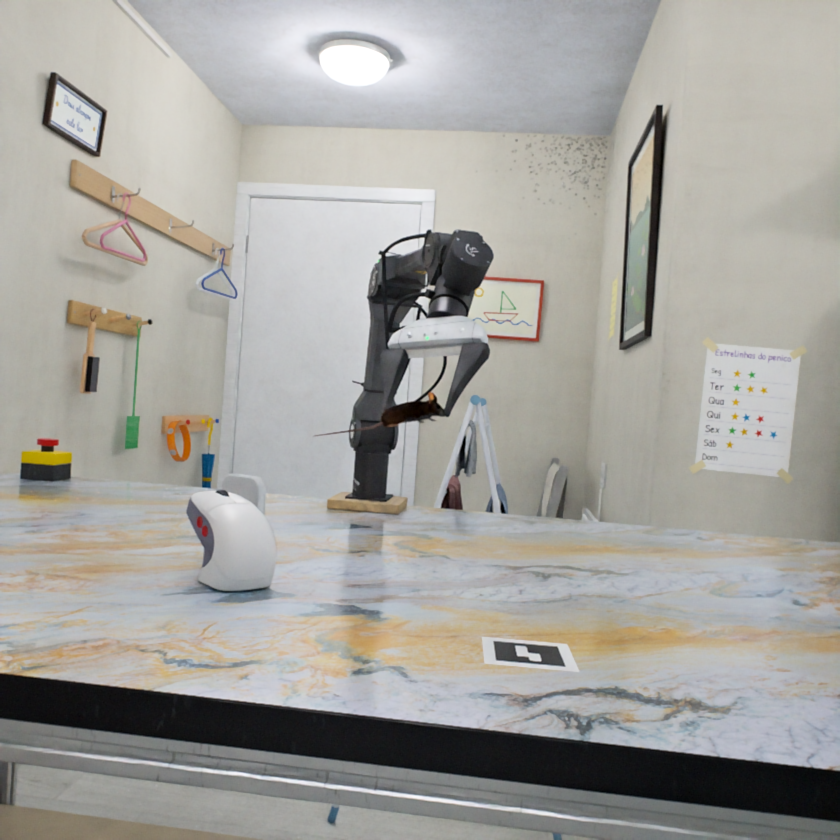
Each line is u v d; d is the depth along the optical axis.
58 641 0.622
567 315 3.582
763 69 1.890
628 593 0.937
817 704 0.602
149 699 0.537
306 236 3.724
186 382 3.326
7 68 2.048
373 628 0.719
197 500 0.858
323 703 0.535
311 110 3.503
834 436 1.880
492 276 3.620
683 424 1.921
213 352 3.601
